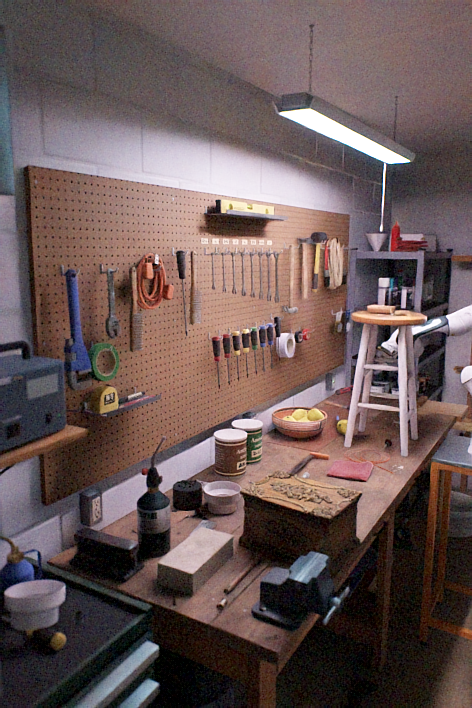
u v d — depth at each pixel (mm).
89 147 1666
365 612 2551
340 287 3486
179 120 2020
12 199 1458
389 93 2538
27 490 1588
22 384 1244
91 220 1672
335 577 1596
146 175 1897
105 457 1819
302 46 1957
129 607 1367
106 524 1885
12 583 1368
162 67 1909
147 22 1759
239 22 1753
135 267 1857
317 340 3250
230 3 1617
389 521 2355
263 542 1710
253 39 1895
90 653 1219
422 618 2630
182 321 2109
